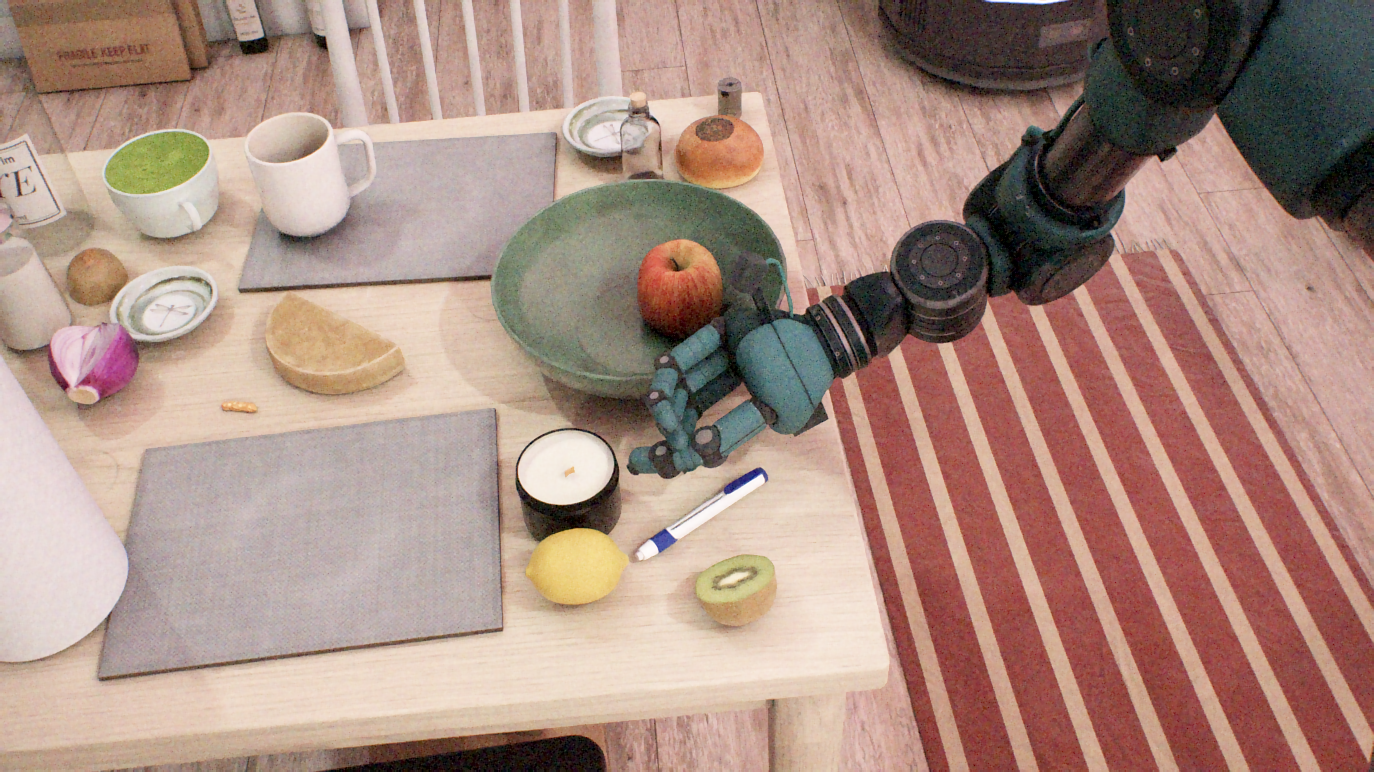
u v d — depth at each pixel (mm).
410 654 939
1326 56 661
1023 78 2542
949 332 989
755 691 921
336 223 1245
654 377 972
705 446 949
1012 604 1804
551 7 2950
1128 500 1915
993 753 1655
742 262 922
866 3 2892
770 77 2715
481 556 987
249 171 1345
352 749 1711
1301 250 2270
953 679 1730
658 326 1120
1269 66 676
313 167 1191
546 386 1113
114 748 912
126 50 2775
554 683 916
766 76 2718
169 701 923
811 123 2598
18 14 2720
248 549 1003
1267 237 2298
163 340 1150
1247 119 693
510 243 1137
